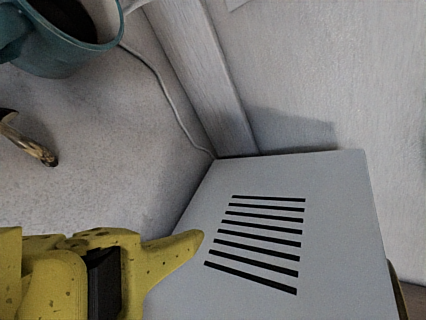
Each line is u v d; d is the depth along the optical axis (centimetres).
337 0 23.4
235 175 35.8
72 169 21.8
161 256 10.3
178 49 33.0
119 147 26.6
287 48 28.4
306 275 19.2
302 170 29.7
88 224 22.9
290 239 22.5
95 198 23.7
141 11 31.0
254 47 30.1
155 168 31.5
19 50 16.3
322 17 24.8
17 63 18.0
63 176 21.1
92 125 23.9
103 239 7.9
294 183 28.5
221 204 31.7
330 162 28.6
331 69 28.0
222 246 25.7
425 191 34.8
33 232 19.0
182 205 36.2
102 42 19.3
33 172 19.2
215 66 32.4
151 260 9.7
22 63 17.8
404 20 22.5
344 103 30.3
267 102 35.2
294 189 27.7
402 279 54.2
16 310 5.9
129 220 27.2
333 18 24.5
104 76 25.4
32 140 17.9
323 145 36.5
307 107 32.9
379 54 25.1
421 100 26.6
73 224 21.6
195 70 34.3
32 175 19.1
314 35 26.3
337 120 32.4
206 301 21.3
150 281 9.6
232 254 24.2
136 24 30.1
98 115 24.5
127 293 9.0
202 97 37.6
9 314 5.7
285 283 19.4
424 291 51.5
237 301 20.1
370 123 30.8
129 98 28.3
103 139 24.9
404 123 29.1
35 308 6.4
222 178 36.8
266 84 33.1
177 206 35.1
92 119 23.9
